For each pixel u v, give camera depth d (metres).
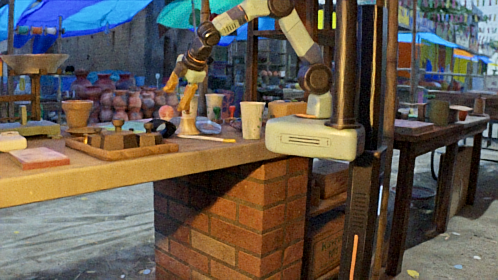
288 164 1.423
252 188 1.376
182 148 1.117
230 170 1.441
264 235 1.376
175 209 1.696
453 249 2.427
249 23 1.730
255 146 1.241
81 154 0.996
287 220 1.459
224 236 1.496
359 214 1.052
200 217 1.585
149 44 8.689
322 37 1.685
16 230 2.552
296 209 1.489
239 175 1.416
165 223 1.761
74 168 0.850
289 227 1.476
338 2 0.911
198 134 1.373
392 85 1.602
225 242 1.500
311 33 1.517
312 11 1.503
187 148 1.119
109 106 5.161
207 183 1.532
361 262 1.063
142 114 5.516
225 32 1.078
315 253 1.787
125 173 0.936
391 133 1.632
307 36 1.082
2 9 5.480
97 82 5.911
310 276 1.787
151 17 8.563
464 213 3.119
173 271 1.760
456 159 2.670
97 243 2.467
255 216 1.378
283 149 1.016
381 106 1.039
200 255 1.611
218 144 1.193
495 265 2.151
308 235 1.774
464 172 3.131
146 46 8.776
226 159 1.162
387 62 1.600
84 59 11.088
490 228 2.755
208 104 1.710
